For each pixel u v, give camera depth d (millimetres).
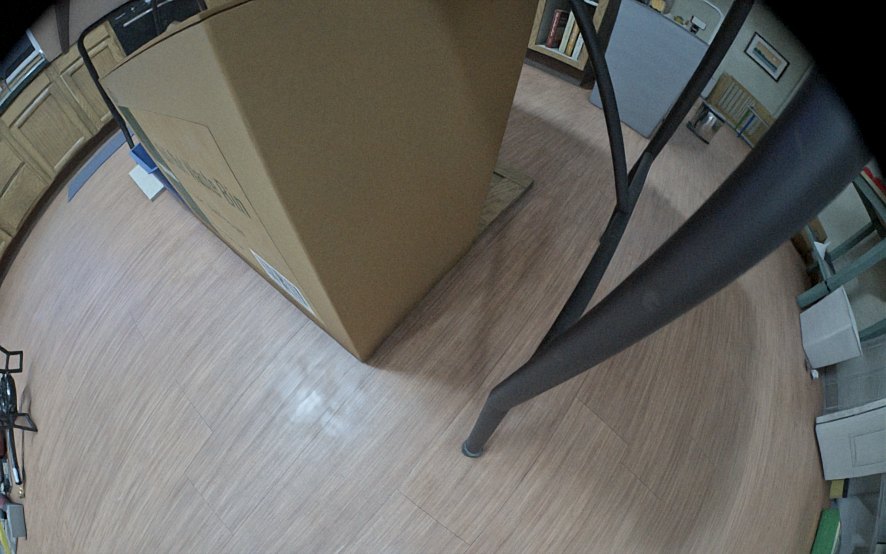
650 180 652
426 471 432
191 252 545
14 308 545
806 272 680
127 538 373
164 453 427
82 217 645
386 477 430
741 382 471
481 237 546
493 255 534
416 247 335
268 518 407
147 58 60
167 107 110
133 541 373
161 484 411
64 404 441
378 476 430
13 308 546
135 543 372
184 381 465
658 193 636
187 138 140
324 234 191
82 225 628
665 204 623
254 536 398
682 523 391
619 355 484
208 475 422
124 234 582
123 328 496
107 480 403
